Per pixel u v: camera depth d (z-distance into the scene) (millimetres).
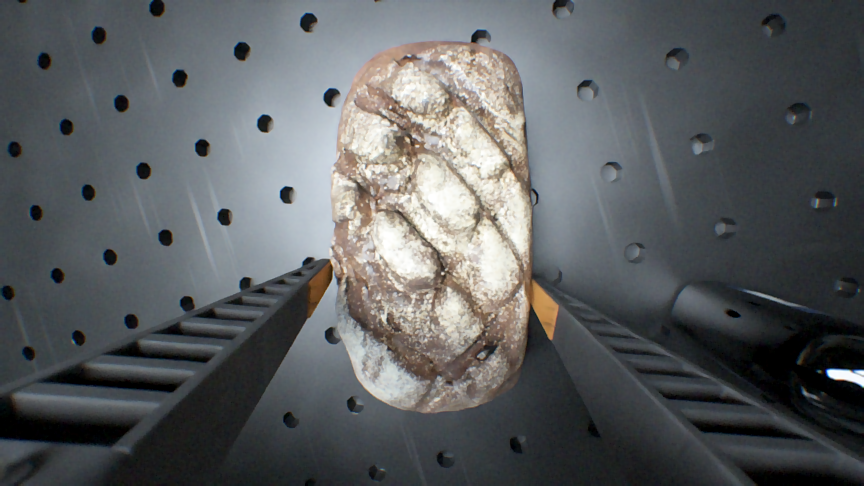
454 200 146
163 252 283
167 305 286
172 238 295
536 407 250
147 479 60
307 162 261
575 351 126
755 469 73
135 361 78
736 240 224
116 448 56
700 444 70
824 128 213
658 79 224
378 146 145
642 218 231
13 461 52
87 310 297
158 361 79
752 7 214
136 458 57
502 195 157
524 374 249
